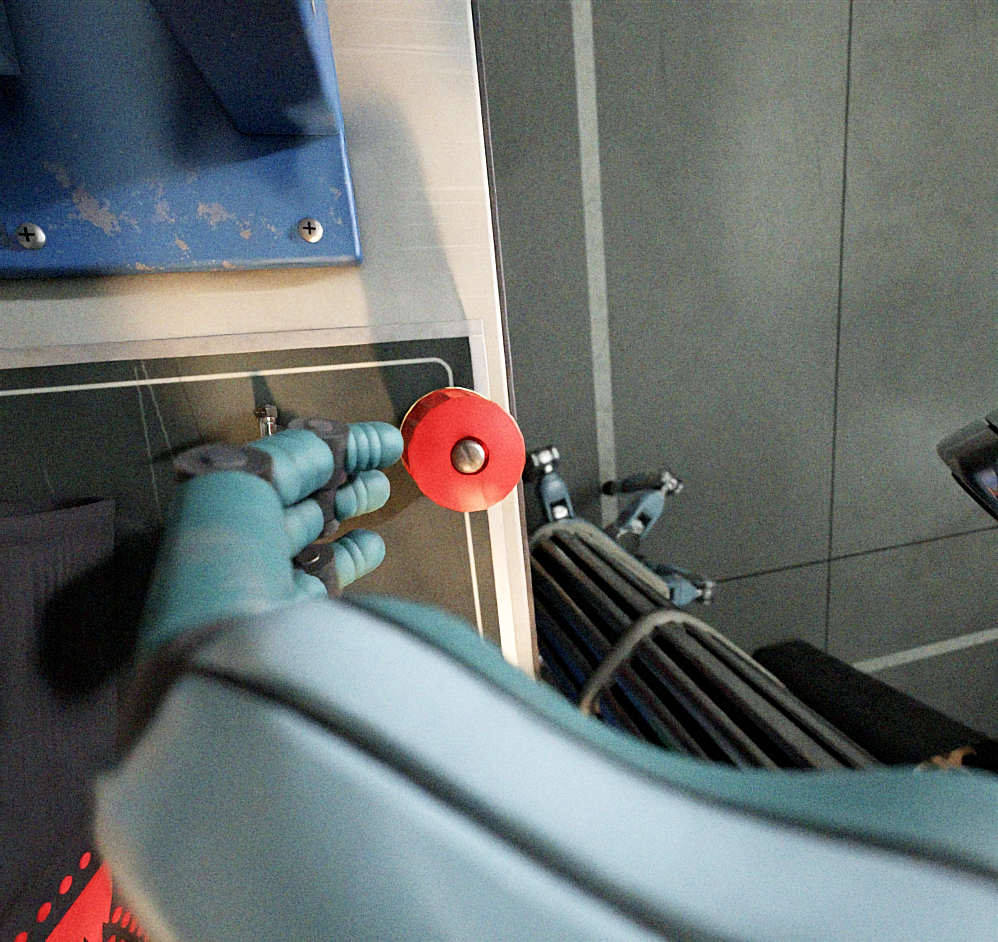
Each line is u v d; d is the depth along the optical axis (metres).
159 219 0.170
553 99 1.033
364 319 0.200
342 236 0.184
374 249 0.196
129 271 0.173
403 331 0.203
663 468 0.981
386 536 0.217
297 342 0.195
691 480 1.271
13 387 0.176
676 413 1.227
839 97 1.179
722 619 1.372
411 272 0.200
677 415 1.229
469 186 0.200
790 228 1.210
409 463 0.130
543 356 1.125
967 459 0.215
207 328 0.187
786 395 1.291
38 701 0.134
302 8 0.121
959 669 1.632
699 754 0.432
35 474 0.183
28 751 0.132
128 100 0.162
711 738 0.453
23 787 0.131
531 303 1.097
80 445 0.184
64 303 0.176
